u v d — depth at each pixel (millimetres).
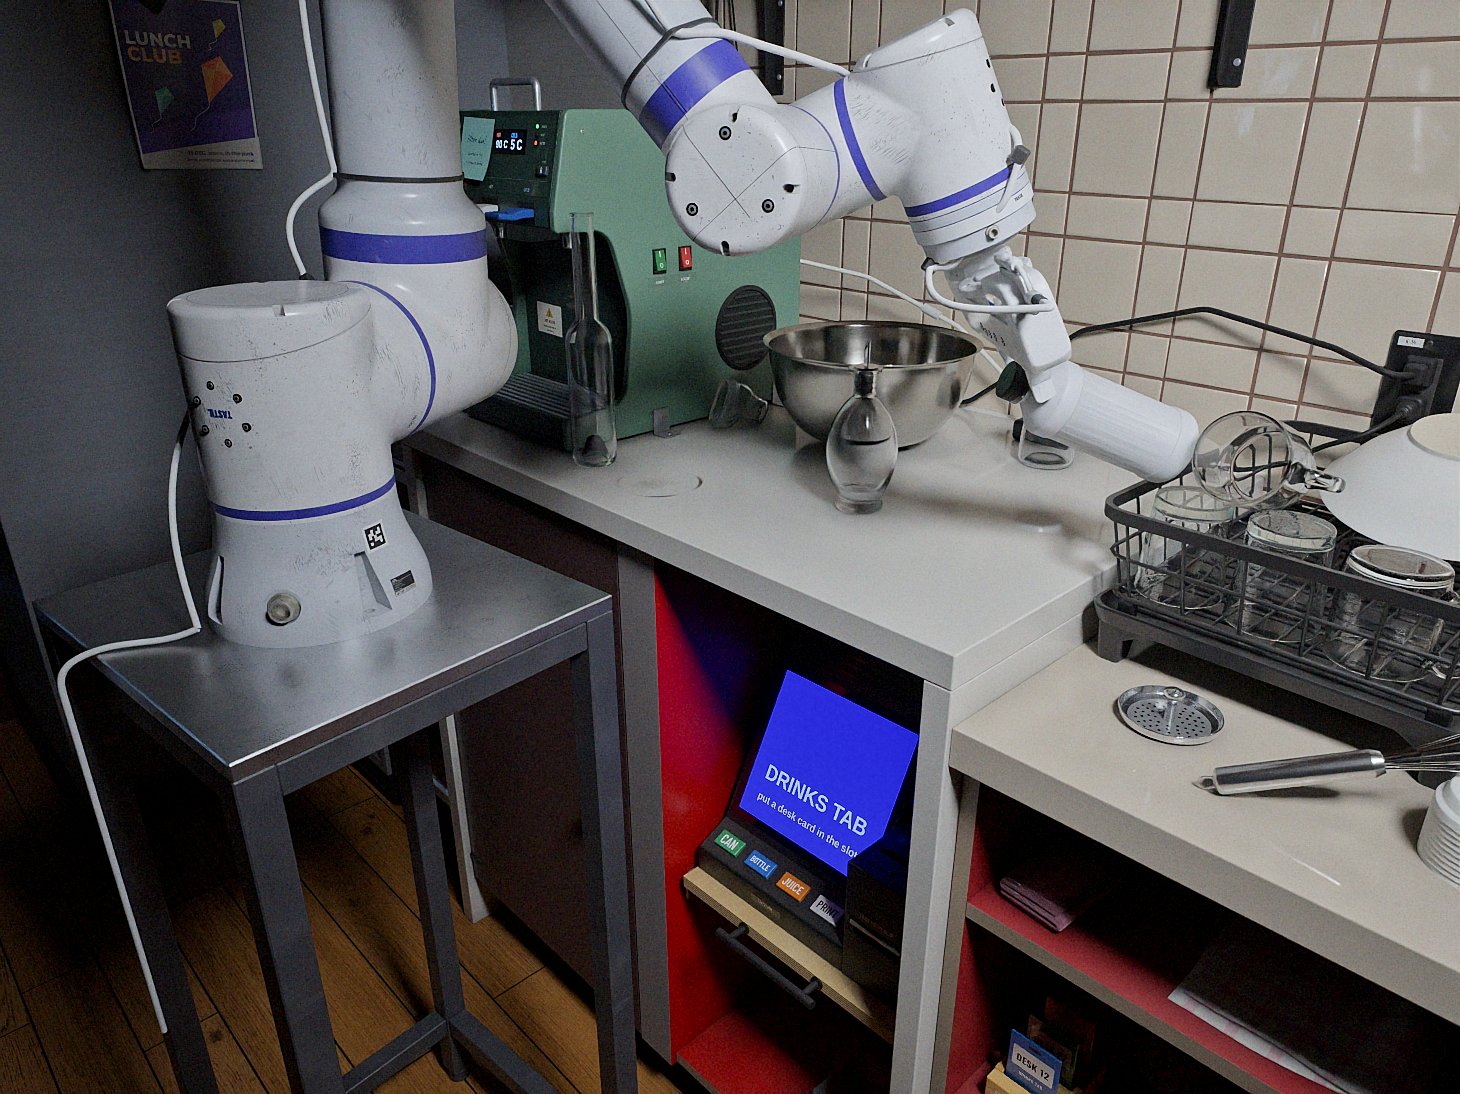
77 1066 1579
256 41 1840
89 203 1736
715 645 1265
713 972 1468
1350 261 1142
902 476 1271
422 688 834
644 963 1435
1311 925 694
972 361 1305
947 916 988
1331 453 1209
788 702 1316
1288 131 1150
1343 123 1110
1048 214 1383
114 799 1041
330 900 1912
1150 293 1312
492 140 1306
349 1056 1595
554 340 1521
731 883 1297
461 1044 1530
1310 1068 791
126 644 876
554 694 1410
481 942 1815
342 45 897
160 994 1136
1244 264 1222
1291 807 781
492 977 1741
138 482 1914
